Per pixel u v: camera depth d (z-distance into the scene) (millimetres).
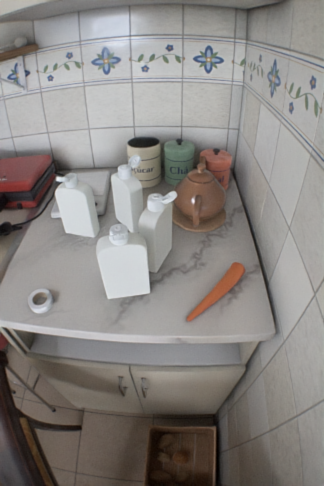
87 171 947
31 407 1094
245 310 529
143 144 867
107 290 535
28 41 646
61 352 687
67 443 976
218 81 749
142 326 508
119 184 641
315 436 281
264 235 627
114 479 859
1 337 756
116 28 643
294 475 295
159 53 698
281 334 486
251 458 517
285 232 499
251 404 606
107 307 539
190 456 949
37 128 854
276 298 532
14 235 700
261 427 504
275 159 544
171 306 542
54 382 814
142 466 917
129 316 524
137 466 916
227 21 618
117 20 626
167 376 689
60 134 873
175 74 741
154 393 807
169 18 622
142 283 540
